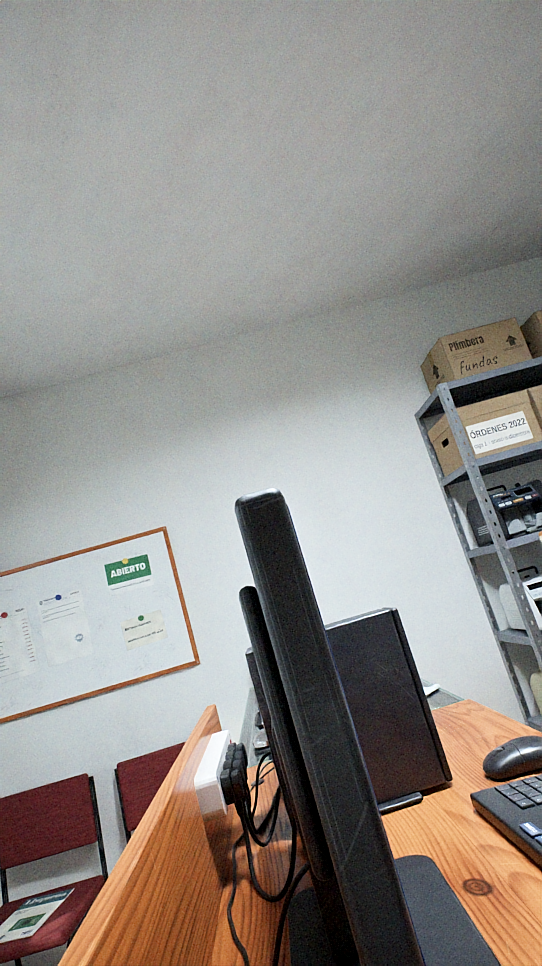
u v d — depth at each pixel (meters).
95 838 2.175
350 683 0.826
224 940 0.588
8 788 2.314
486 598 2.474
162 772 2.251
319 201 1.962
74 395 2.679
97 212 1.720
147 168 1.612
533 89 1.740
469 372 2.338
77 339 2.374
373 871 0.286
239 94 1.466
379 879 0.285
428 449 2.596
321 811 0.295
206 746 0.861
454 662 2.427
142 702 2.387
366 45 1.433
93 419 2.654
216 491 2.583
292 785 0.383
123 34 1.240
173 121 1.488
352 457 2.620
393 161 1.873
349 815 0.291
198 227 1.914
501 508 2.255
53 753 2.343
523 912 0.496
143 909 0.413
